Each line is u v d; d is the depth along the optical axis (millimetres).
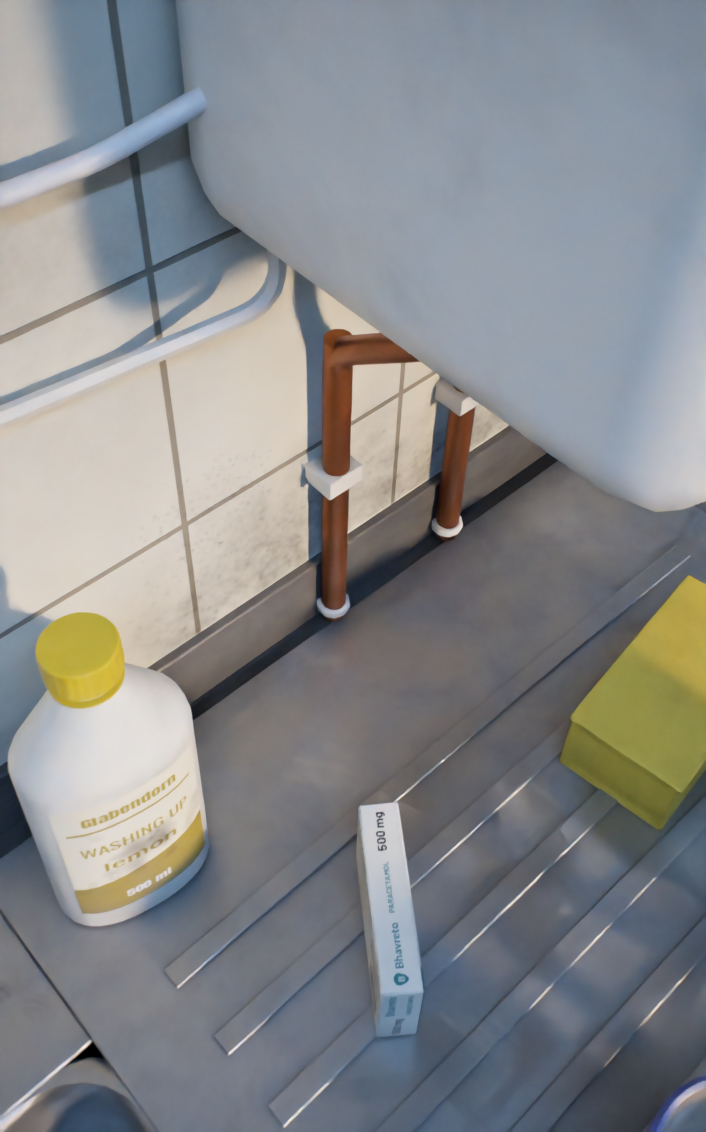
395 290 355
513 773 634
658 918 587
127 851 527
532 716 661
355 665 681
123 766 482
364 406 619
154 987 557
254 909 580
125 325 462
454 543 746
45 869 594
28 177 377
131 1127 561
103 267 438
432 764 636
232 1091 528
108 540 534
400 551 737
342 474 605
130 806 501
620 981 565
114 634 453
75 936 572
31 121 382
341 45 319
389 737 649
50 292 427
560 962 568
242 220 407
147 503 538
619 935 580
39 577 516
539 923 583
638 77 252
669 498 326
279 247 398
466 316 335
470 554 740
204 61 372
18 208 397
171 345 462
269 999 552
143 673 492
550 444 340
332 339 544
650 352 290
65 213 412
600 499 775
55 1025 545
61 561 520
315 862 597
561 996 560
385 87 314
